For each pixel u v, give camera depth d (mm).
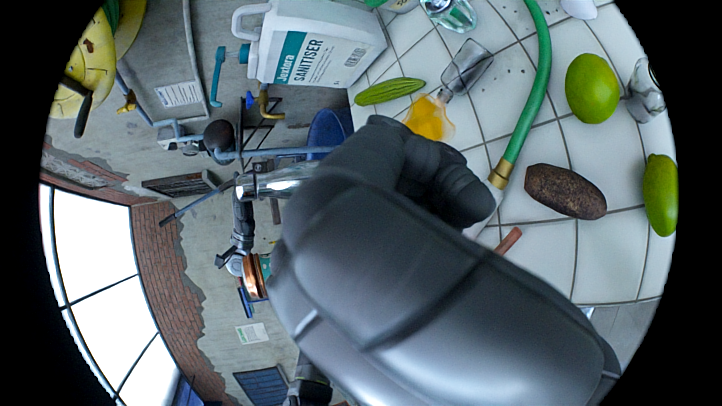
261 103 526
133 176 779
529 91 141
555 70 104
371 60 343
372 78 383
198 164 1058
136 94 286
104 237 755
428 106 274
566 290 114
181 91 406
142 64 214
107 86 97
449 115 246
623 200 60
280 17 206
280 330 2151
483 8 144
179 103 453
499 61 160
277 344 2080
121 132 374
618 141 59
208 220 1979
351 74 383
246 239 435
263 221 2322
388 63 332
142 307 1124
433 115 270
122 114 305
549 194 119
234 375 1603
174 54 264
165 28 174
